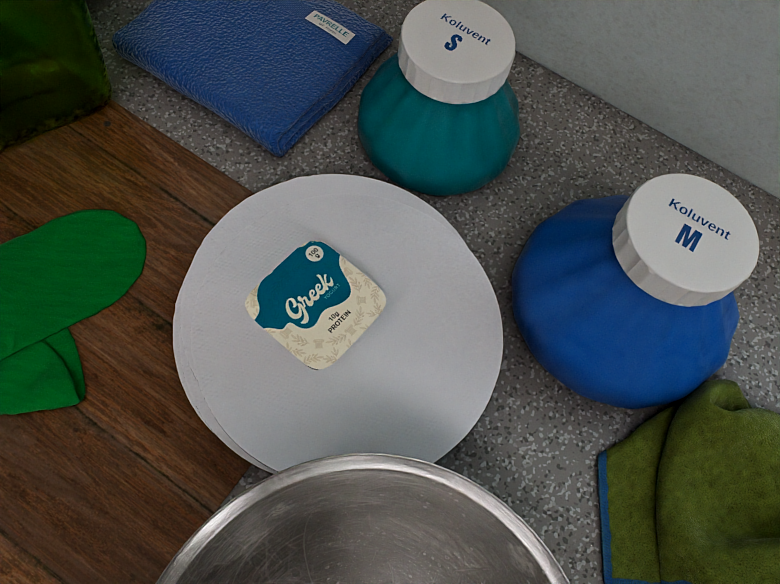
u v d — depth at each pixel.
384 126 0.445
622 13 0.463
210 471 0.380
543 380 0.423
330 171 0.475
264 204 0.443
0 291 0.402
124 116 0.476
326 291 0.364
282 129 0.464
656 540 0.386
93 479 0.373
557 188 0.487
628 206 0.351
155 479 0.376
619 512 0.390
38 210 0.439
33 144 0.460
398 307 0.418
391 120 0.439
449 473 0.297
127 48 0.483
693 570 0.366
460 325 0.417
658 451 0.404
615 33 0.479
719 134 0.493
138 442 0.383
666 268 0.336
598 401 0.410
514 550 0.300
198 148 0.473
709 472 0.391
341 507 0.335
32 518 0.362
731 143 0.493
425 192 0.464
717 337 0.387
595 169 0.497
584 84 0.531
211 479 0.378
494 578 0.327
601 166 0.499
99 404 0.390
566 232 0.409
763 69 0.435
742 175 0.509
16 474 0.370
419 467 0.297
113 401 0.392
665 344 0.372
